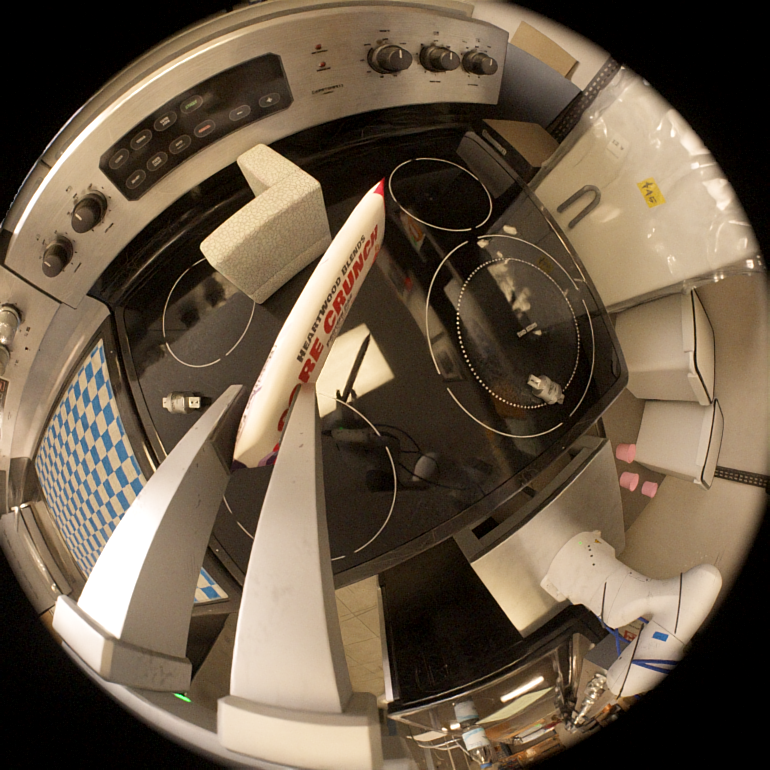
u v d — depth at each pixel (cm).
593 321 31.3
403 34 8.4
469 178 30.5
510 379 30.3
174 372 28.3
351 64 12.5
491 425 30.2
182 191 18.8
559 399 29.0
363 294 29.6
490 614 55.9
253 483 28.7
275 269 24.7
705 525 27.2
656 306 31.7
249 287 23.9
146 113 6.6
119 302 27.4
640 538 70.4
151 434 27.8
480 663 38.9
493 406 30.2
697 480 22.0
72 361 26.3
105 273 21.7
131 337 27.8
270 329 29.0
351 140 28.0
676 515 46.1
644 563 64.7
